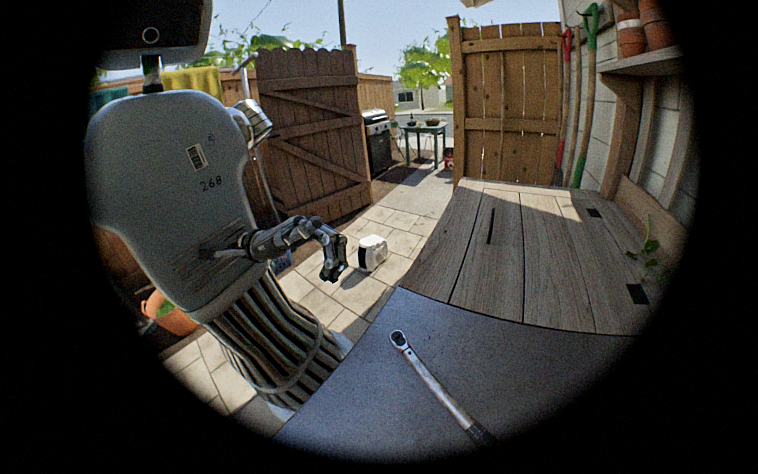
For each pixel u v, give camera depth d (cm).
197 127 21.1
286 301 38.6
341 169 187.7
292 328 35.6
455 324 23.1
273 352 28.4
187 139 19.6
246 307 26.8
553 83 104.7
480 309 24.7
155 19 11.3
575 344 14.0
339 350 51.8
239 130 28.5
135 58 11.8
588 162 69.8
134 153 12.5
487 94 132.5
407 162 351.6
